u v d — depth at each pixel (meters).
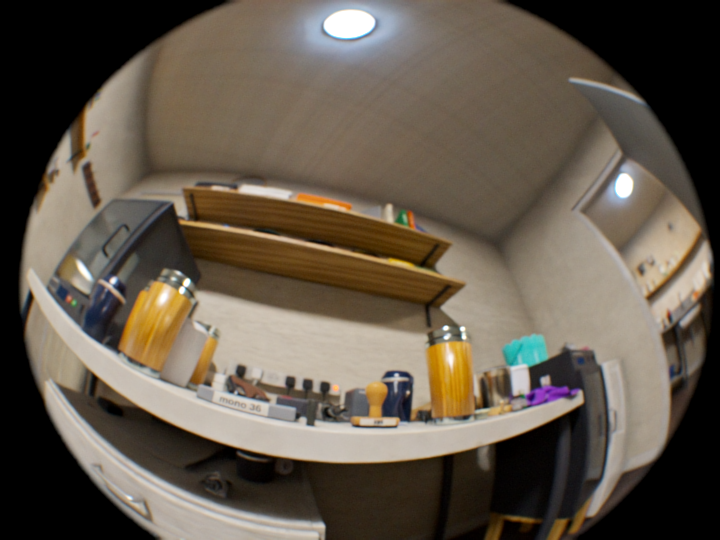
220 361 0.640
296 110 0.996
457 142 1.158
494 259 1.720
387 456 0.162
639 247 1.165
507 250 1.784
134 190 0.956
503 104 0.795
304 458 0.142
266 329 0.783
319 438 0.160
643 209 0.866
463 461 0.624
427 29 0.369
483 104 0.845
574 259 1.043
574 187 0.989
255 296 0.852
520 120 0.861
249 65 0.580
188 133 0.953
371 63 0.690
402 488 0.511
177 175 1.220
